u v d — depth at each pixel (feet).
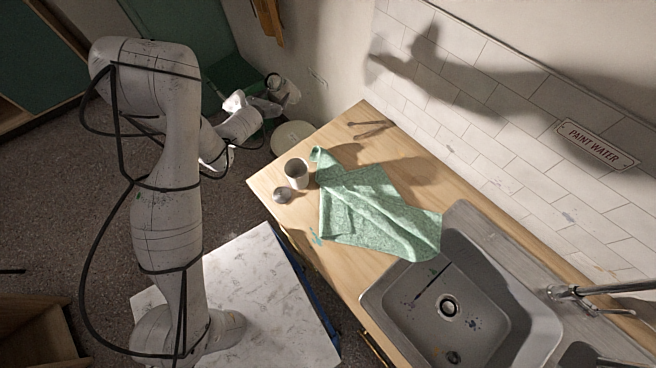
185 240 1.258
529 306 2.687
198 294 1.417
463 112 2.546
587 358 2.474
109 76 0.985
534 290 2.550
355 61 3.382
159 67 1.004
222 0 5.552
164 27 5.311
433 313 3.104
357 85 3.665
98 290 5.486
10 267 5.740
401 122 3.368
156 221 1.165
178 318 1.221
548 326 2.550
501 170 2.614
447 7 2.093
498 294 2.983
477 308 3.117
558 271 2.629
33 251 5.885
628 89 1.572
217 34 6.094
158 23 5.199
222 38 6.233
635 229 1.987
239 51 6.712
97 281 5.567
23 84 6.584
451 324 3.049
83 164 6.879
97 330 5.157
